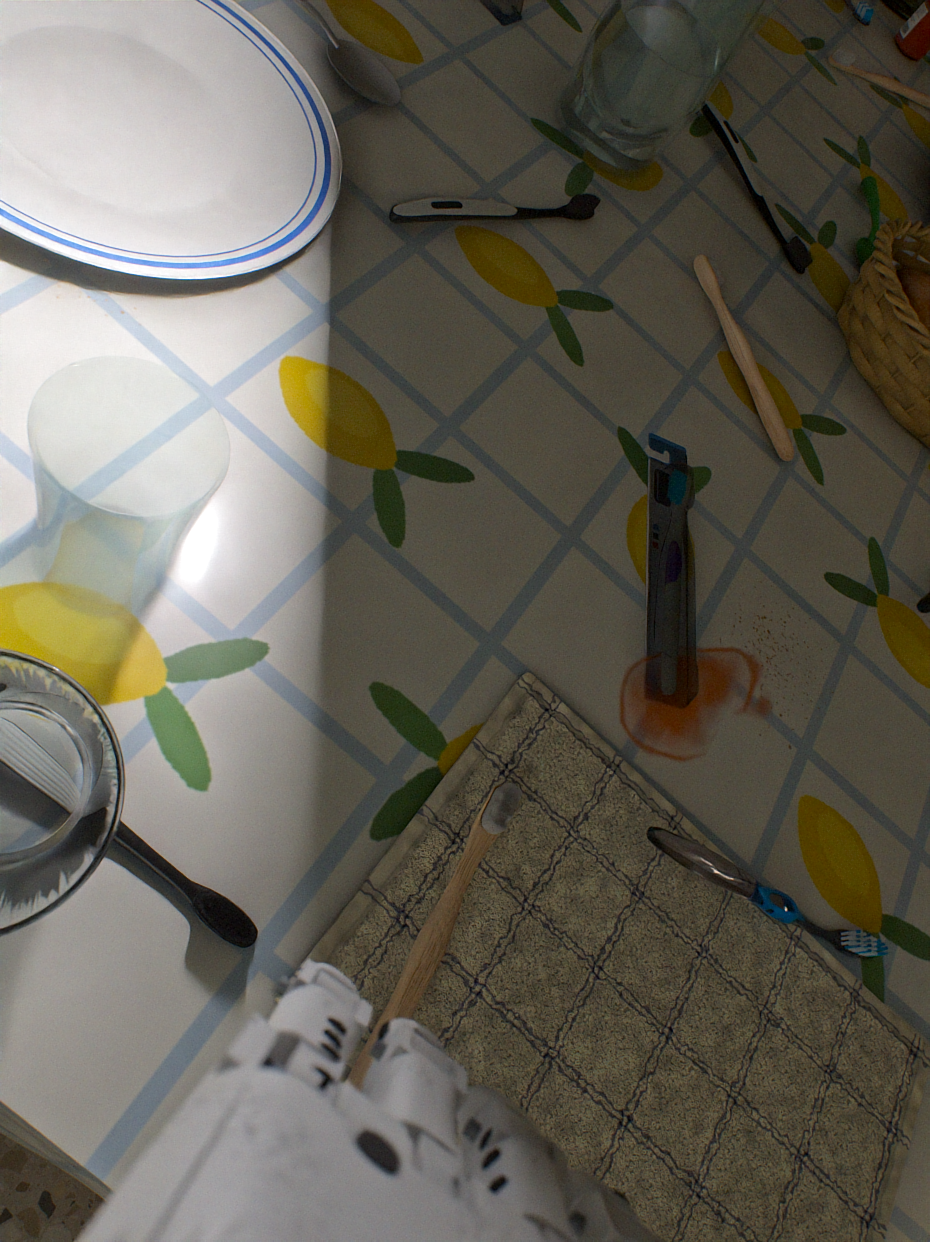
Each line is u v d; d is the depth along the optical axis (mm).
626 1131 419
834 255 840
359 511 497
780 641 601
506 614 512
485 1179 136
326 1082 113
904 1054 505
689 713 541
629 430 620
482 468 548
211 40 572
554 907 448
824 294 804
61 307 467
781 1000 484
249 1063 102
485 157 671
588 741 497
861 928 533
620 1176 409
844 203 890
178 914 377
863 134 972
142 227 494
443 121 666
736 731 552
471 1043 404
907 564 697
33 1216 910
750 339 726
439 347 573
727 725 551
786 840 535
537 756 479
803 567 642
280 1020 130
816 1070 476
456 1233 91
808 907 523
